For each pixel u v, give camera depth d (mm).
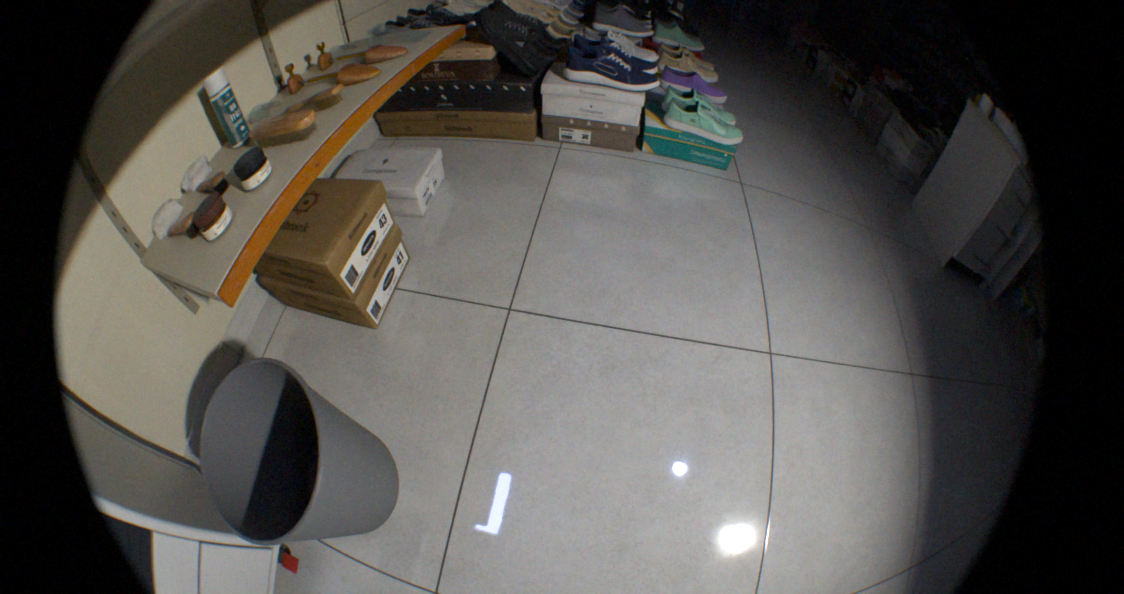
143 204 332
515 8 925
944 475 474
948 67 1388
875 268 874
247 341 724
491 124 1077
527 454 625
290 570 407
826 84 1858
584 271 839
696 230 916
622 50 930
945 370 657
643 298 802
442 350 732
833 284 833
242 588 275
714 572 489
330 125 481
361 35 857
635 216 936
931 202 956
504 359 724
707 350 734
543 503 577
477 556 520
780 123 1318
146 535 128
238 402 401
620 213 940
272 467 467
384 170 888
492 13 789
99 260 226
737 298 804
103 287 245
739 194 1007
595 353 733
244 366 384
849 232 954
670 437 639
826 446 600
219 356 621
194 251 344
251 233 354
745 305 794
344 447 404
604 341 747
